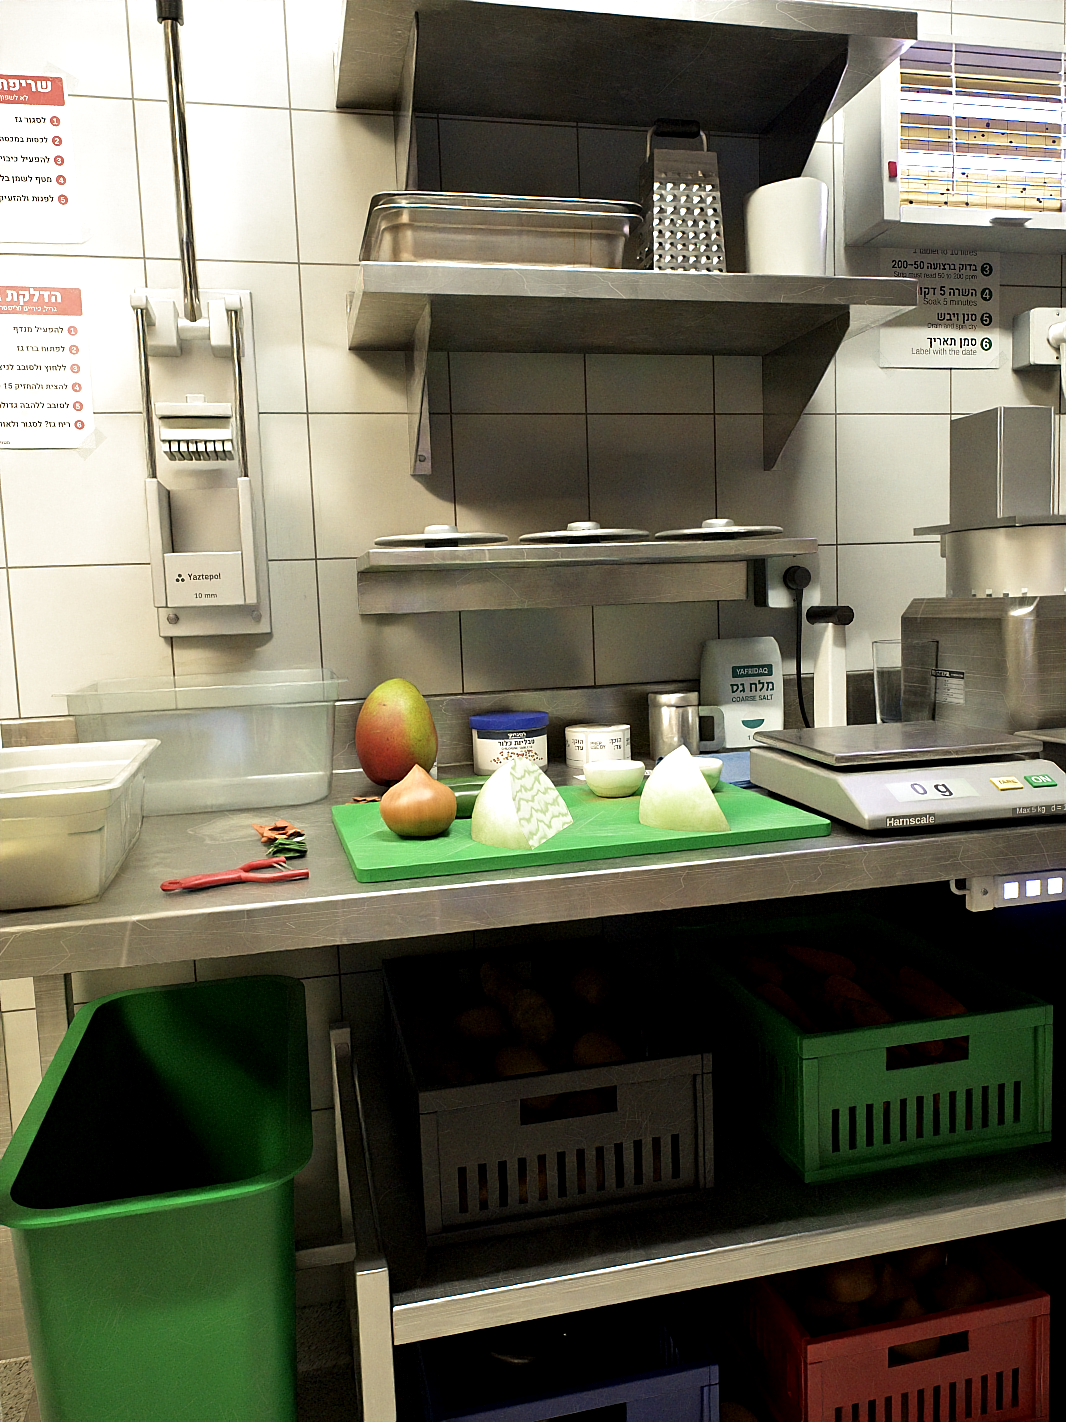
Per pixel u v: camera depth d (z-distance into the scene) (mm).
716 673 1535
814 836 1012
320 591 1508
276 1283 964
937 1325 1181
